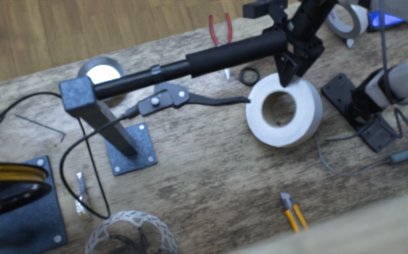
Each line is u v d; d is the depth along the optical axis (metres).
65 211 0.835
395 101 0.683
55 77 0.902
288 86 0.804
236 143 0.884
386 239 0.144
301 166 0.878
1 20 1.891
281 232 0.844
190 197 0.853
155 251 0.824
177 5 1.948
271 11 0.781
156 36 1.905
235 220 0.845
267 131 0.823
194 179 0.862
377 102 0.759
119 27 1.908
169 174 0.862
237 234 0.839
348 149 0.892
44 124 0.876
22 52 1.858
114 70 0.898
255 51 0.491
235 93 0.911
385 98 0.737
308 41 0.758
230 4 1.961
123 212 0.839
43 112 0.882
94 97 0.465
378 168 0.884
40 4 1.919
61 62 1.855
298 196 0.863
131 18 1.921
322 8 0.696
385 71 0.567
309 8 0.706
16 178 0.500
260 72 0.925
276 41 0.493
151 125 0.885
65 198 0.841
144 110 0.461
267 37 0.493
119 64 0.882
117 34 1.899
